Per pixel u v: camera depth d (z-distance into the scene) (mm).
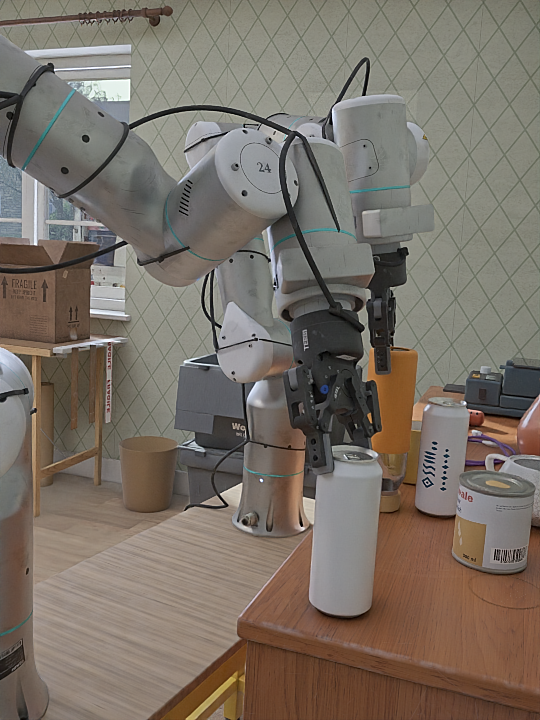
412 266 2867
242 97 3033
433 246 2828
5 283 3032
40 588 1107
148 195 760
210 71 3069
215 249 759
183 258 784
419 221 918
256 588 1147
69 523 2953
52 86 703
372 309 922
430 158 2791
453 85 2728
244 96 3029
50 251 3249
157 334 3321
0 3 3403
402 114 906
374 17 2800
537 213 2678
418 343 2897
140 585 1135
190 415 2521
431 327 2870
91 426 3517
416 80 2774
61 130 702
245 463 1394
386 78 2813
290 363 1322
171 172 3194
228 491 1610
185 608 1070
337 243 732
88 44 3262
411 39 2761
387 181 905
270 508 1366
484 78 2686
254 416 1359
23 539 767
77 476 3558
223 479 2566
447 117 2750
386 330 925
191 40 3083
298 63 2930
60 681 873
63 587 1114
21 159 717
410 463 1131
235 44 3015
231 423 2538
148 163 752
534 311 2725
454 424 970
